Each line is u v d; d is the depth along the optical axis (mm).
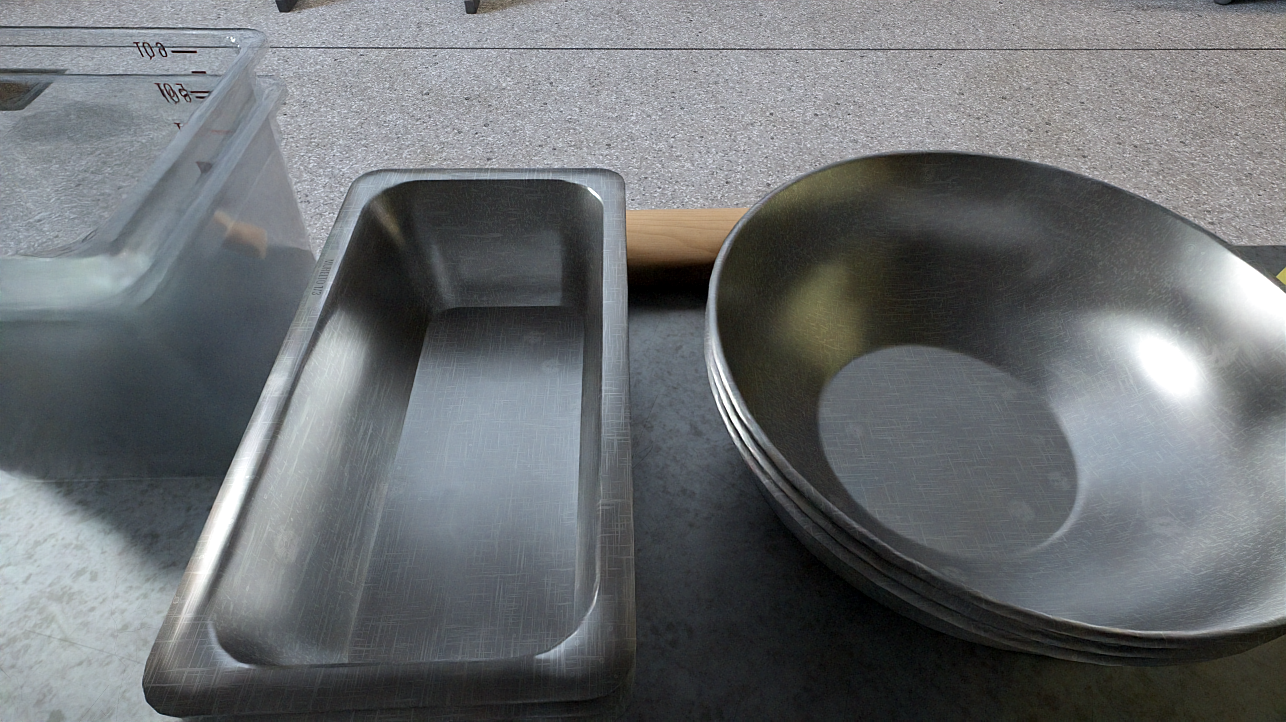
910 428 453
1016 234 483
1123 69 1395
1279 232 1048
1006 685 373
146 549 414
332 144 1156
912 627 393
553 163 1133
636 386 506
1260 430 376
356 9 1512
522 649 335
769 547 423
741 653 381
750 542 425
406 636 338
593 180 428
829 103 1282
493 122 1214
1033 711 365
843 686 371
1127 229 444
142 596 396
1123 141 1213
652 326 546
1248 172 1155
